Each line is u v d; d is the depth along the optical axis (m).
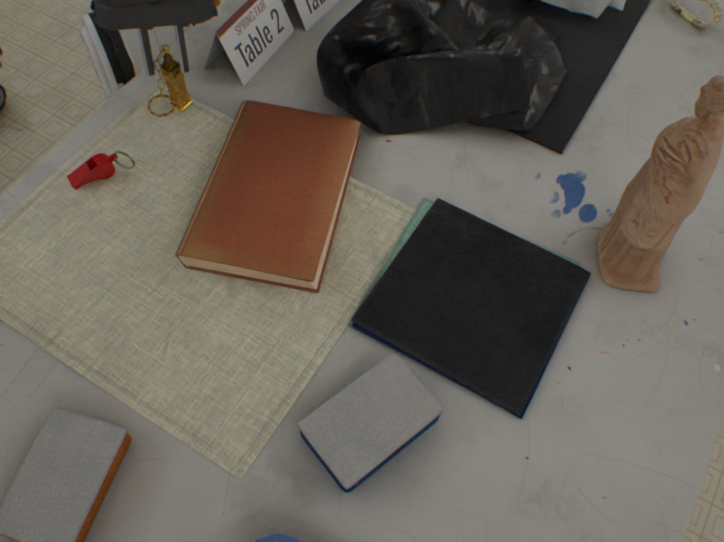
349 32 0.809
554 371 0.634
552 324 0.654
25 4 2.028
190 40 0.865
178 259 0.684
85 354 0.624
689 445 0.599
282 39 0.865
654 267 0.667
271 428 0.594
